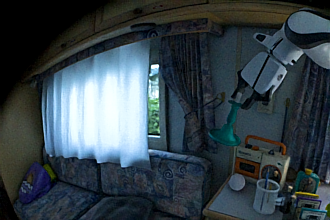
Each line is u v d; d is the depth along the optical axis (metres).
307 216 0.685
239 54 0.788
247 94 0.903
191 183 1.087
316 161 0.888
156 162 1.120
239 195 0.843
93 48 0.796
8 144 1.155
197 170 1.055
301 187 0.851
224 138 0.607
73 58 0.865
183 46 0.767
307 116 0.779
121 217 1.045
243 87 0.526
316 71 0.630
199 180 1.072
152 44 0.873
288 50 0.368
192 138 1.050
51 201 1.357
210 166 1.083
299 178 0.821
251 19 0.558
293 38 0.277
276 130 0.956
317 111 0.746
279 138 0.974
